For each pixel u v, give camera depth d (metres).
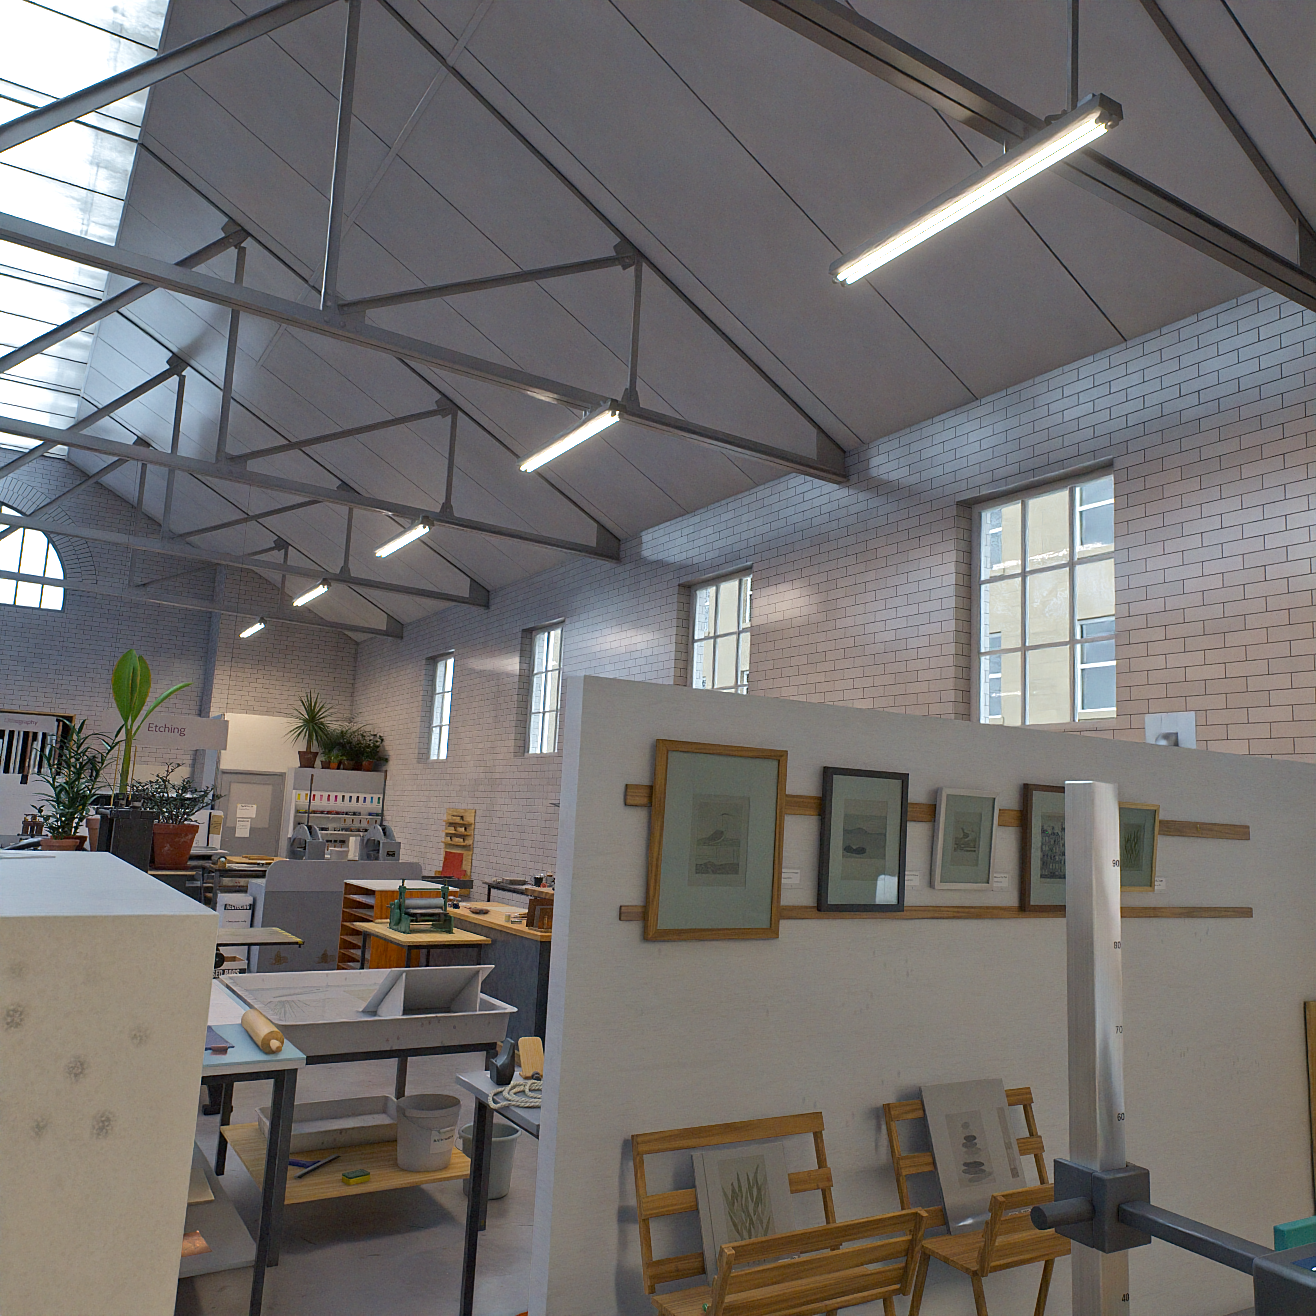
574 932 2.891
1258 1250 1.117
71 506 19.874
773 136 6.774
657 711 3.093
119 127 9.923
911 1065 3.452
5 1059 0.891
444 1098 4.819
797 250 7.462
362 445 13.425
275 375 12.903
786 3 3.949
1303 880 4.688
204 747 9.860
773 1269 2.565
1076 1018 1.295
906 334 7.648
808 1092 3.235
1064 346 7.100
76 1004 0.920
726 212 7.472
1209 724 6.081
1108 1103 1.270
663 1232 2.941
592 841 2.945
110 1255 0.916
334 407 12.890
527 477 12.109
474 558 14.829
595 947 2.918
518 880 12.459
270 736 18.715
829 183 6.874
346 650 21.092
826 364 8.287
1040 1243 3.060
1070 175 4.818
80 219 11.544
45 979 0.910
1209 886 4.346
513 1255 4.300
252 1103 6.261
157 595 16.892
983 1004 3.642
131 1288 0.921
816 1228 2.617
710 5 6.232
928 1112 3.331
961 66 5.850
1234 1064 4.310
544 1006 7.317
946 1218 3.224
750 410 9.203
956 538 7.894
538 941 7.377
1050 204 6.289
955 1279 3.457
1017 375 7.494
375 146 8.602
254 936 6.572
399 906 8.277
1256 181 5.649
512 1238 4.467
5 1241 0.880
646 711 3.074
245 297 6.643
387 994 4.703
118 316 13.564
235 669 20.002
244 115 9.049
